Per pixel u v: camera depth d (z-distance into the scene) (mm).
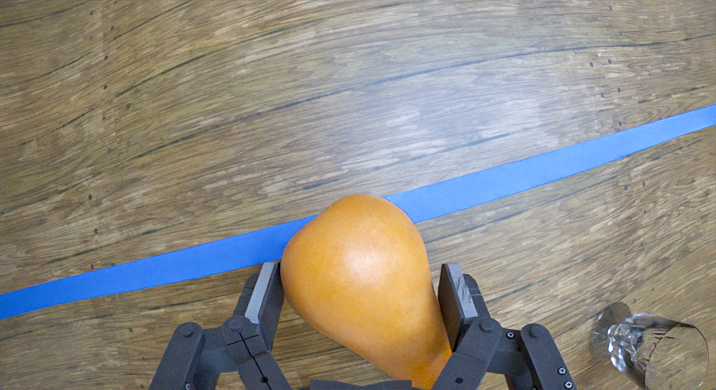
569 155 288
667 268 300
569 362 288
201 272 263
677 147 302
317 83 272
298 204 270
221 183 265
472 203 280
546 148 286
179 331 105
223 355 108
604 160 291
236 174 266
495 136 282
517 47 285
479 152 281
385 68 276
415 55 278
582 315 289
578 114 289
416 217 276
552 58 288
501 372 113
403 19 277
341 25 273
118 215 257
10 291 244
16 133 246
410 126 277
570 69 289
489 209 281
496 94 283
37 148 248
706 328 306
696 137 306
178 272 261
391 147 276
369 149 274
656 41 302
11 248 244
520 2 286
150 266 259
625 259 294
